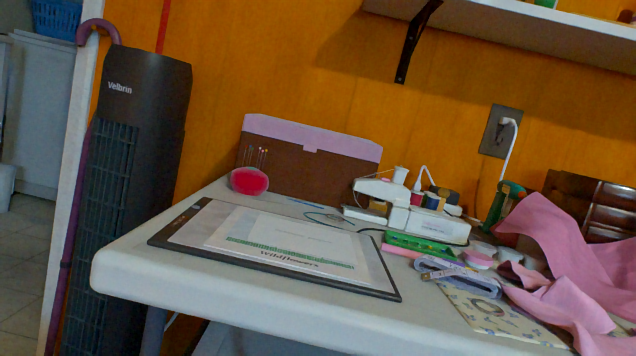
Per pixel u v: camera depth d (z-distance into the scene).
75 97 0.944
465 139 0.927
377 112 0.927
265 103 0.935
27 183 2.433
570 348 0.378
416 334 0.350
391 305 0.383
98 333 0.829
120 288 0.354
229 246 0.410
